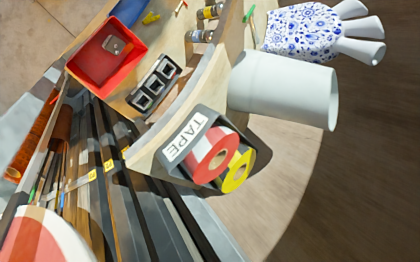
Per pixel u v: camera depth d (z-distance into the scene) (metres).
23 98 0.182
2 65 1.334
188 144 0.107
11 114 0.134
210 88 0.169
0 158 0.066
